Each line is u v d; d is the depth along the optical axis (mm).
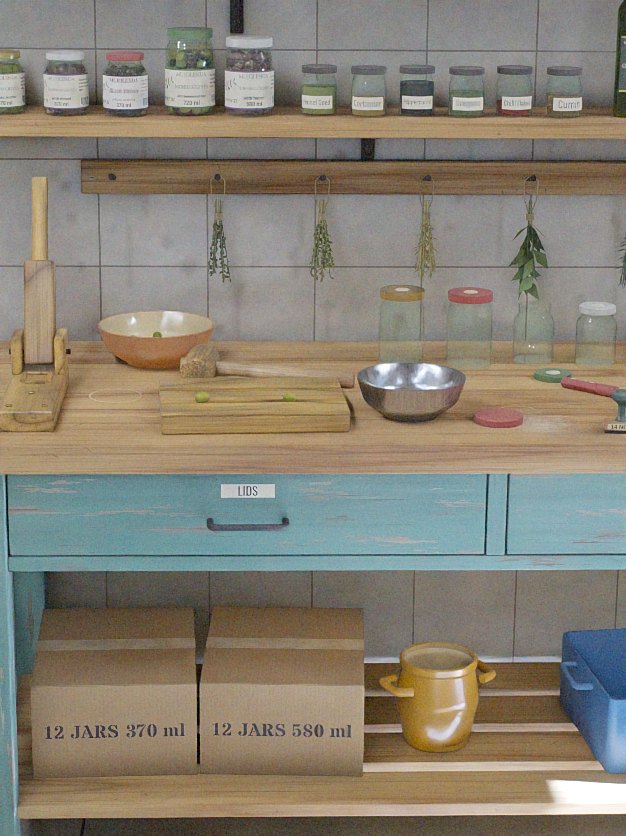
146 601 3984
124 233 3782
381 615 4009
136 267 3800
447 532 3266
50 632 3673
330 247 3803
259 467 3184
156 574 3969
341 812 3407
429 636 4025
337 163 3738
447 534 3267
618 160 3776
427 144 3756
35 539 3246
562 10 3697
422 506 3253
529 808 3417
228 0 3671
